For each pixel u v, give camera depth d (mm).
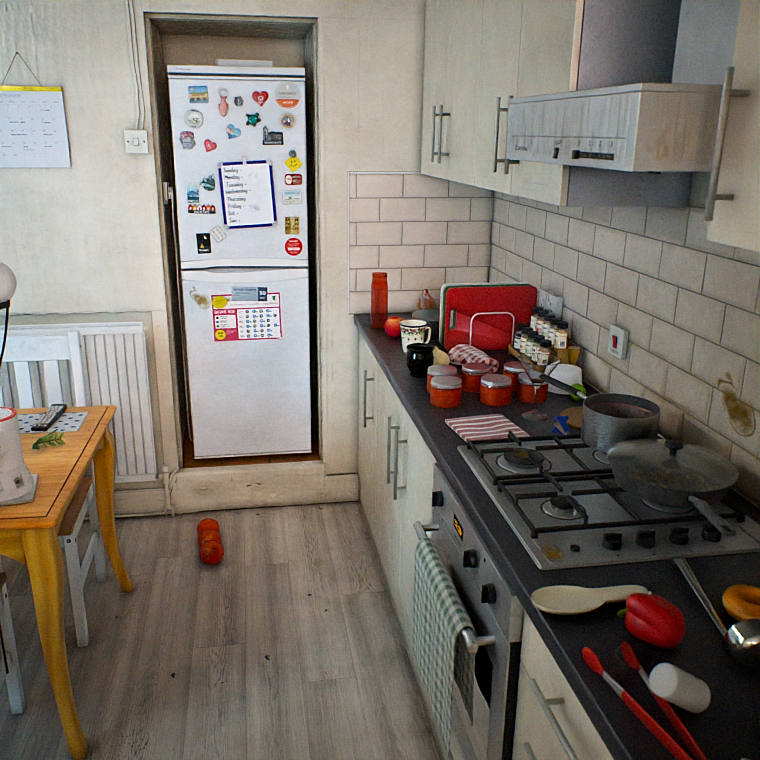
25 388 2689
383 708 2312
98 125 2934
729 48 1369
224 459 3570
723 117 1116
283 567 3055
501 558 1453
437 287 3362
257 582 2952
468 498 1669
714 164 1138
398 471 2564
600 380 2353
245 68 3031
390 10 2980
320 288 3305
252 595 2869
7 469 1951
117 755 2129
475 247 3334
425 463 2154
